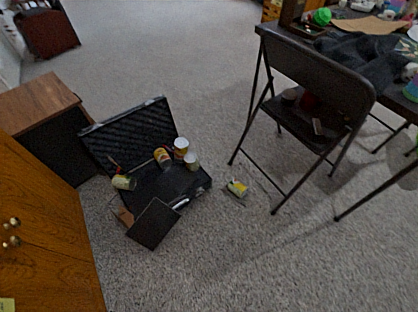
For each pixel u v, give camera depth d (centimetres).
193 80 186.3
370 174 122.3
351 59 63.6
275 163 128.6
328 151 76.7
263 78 186.9
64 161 100.8
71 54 224.8
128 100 170.0
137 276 91.2
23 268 49.6
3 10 224.3
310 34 77.3
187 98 170.1
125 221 102.7
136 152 112.1
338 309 81.8
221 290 87.5
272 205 111.5
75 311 59.5
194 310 83.1
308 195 114.7
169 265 94.0
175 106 164.1
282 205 101.4
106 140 97.7
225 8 306.5
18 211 57.4
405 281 86.7
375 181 119.2
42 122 83.0
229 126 149.3
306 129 84.0
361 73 60.8
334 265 92.4
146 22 276.9
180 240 101.0
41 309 47.7
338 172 123.7
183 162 117.8
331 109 91.5
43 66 210.4
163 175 106.6
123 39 244.5
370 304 82.2
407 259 92.4
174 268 93.2
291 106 93.0
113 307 83.7
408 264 91.0
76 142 99.9
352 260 93.4
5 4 240.3
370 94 49.9
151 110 104.6
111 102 168.9
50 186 82.8
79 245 83.8
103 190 118.6
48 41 206.8
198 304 84.5
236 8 306.1
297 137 84.5
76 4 343.6
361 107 56.8
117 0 347.2
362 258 93.7
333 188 117.1
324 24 84.3
